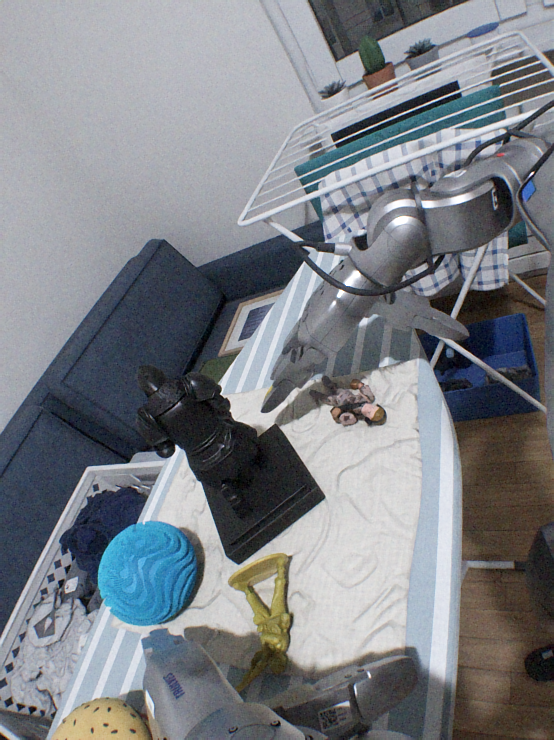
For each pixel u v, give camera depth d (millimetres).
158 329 1516
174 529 396
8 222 1412
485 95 727
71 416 1346
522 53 926
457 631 277
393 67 1093
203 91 1362
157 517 488
